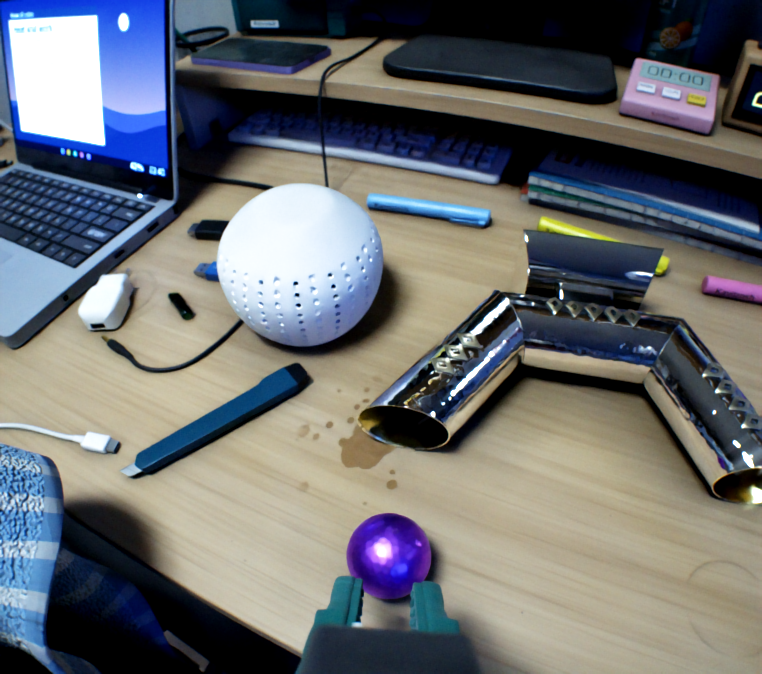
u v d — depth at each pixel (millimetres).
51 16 484
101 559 544
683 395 279
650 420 316
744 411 256
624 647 227
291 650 249
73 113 526
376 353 372
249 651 473
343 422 333
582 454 304
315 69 499
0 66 769
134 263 466
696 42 421
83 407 353
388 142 560
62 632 267
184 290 434
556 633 236
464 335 307
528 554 265
